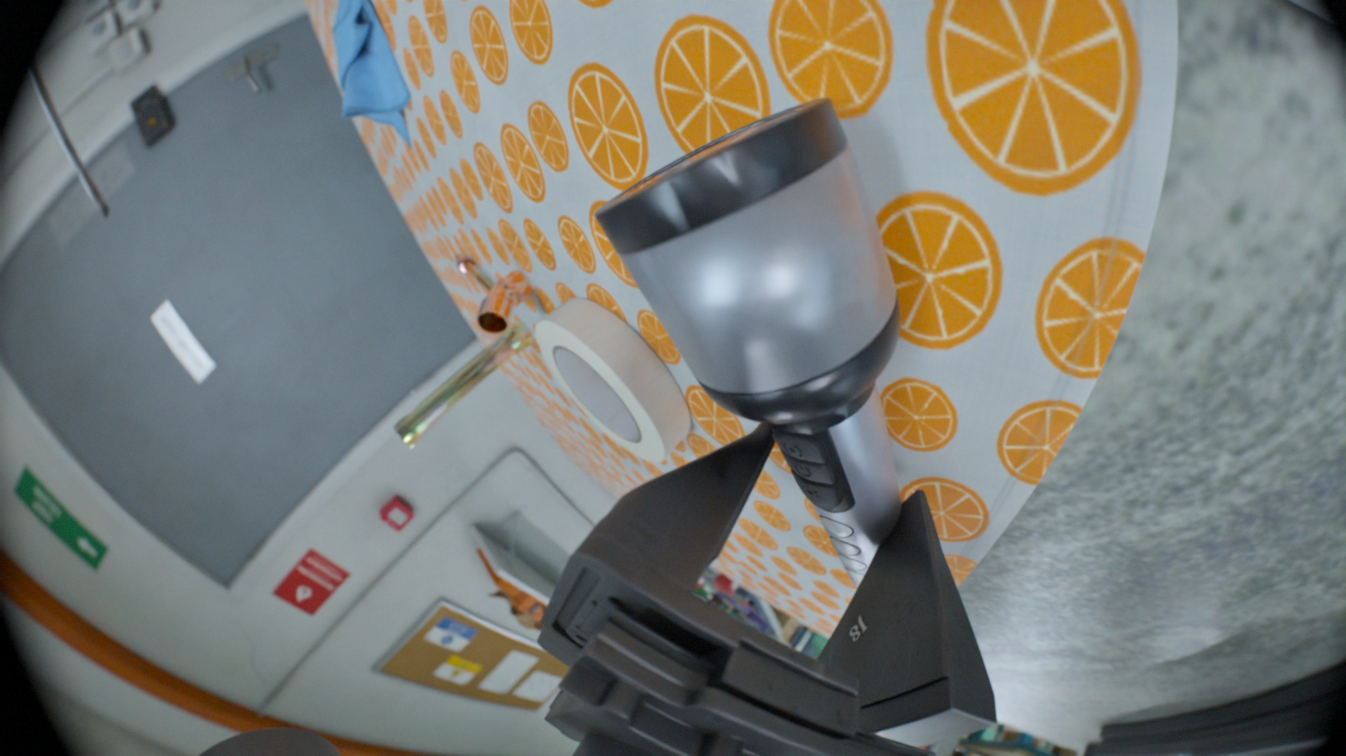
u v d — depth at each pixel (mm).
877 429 93
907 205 74
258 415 637
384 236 819
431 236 409
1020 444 88
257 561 628
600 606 63
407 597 1064
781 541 277
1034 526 100
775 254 53
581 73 103
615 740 58
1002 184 56
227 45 286
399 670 1033
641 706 51
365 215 761
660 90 92
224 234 476
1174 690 64
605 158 126
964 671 62
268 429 664
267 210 551
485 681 1377
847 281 58
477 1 100
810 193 50
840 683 53
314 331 732
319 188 641
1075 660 118
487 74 130
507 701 1503
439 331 1019
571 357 262
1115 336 53
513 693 1525
